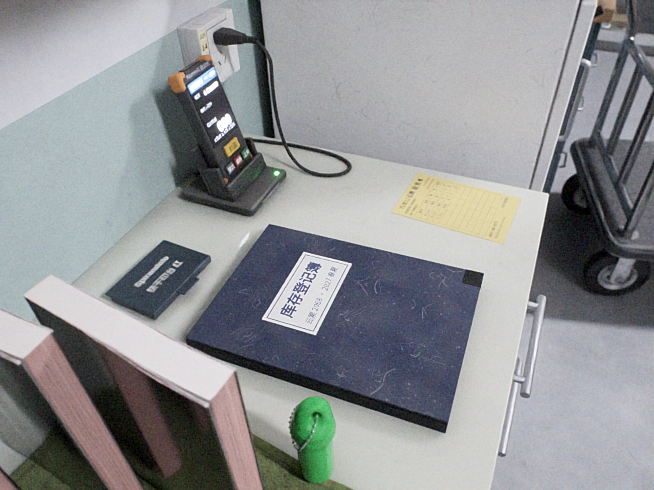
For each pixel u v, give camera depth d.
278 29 0.807
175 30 0.678
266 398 0.494
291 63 0.835
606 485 1.320
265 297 0.565
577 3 0.625
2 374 0.295
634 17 1.652
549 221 2.108
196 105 0.645
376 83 0.797
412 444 0.454
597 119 1.907
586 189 1.792
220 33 0.694
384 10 0.723
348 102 0.837
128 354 0.271
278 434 0.466
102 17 0.567
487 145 0.786
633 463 1.359
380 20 0.734
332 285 0.575
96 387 0.340
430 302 0.552
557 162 1.809
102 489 0.369
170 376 0.260
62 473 0.408
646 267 1.681
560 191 2.256
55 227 0.577
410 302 0.553
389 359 0.499
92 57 0.568
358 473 0.437
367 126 0.850
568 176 2.338
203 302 0.589
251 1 0.823
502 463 1.373
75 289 0.308
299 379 0.494
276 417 0.478
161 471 0.380
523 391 0.612
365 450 0.452
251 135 0.866
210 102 0.667
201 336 0.528
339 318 0.540
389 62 0.767
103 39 0.576
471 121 0.772
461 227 0.670
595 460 1.369
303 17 0.778
